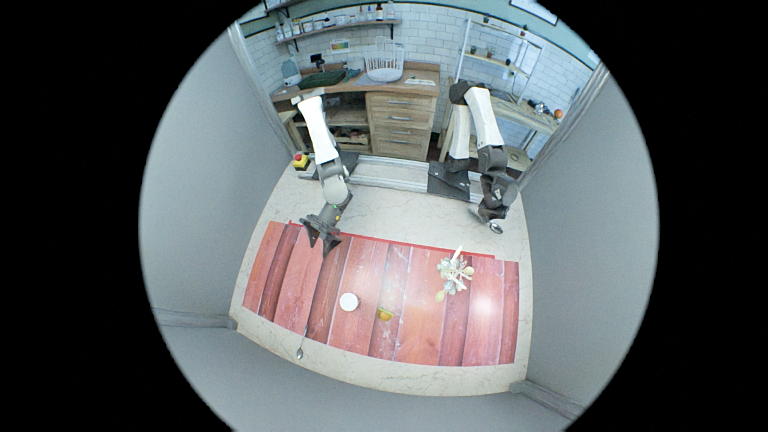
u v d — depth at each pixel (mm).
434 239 651
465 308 541
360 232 658
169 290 219
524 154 1598
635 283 146
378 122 1293
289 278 570
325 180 353
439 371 449
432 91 957
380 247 633
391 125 1306
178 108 167
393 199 724
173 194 237
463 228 672
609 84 159
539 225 588
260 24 533
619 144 195
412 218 687
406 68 1202
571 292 357
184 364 122
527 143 1554
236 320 473
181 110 180
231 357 276
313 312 524
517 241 650
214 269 426
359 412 279
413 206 711
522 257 619
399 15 757
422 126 1266
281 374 334
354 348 480
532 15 451
